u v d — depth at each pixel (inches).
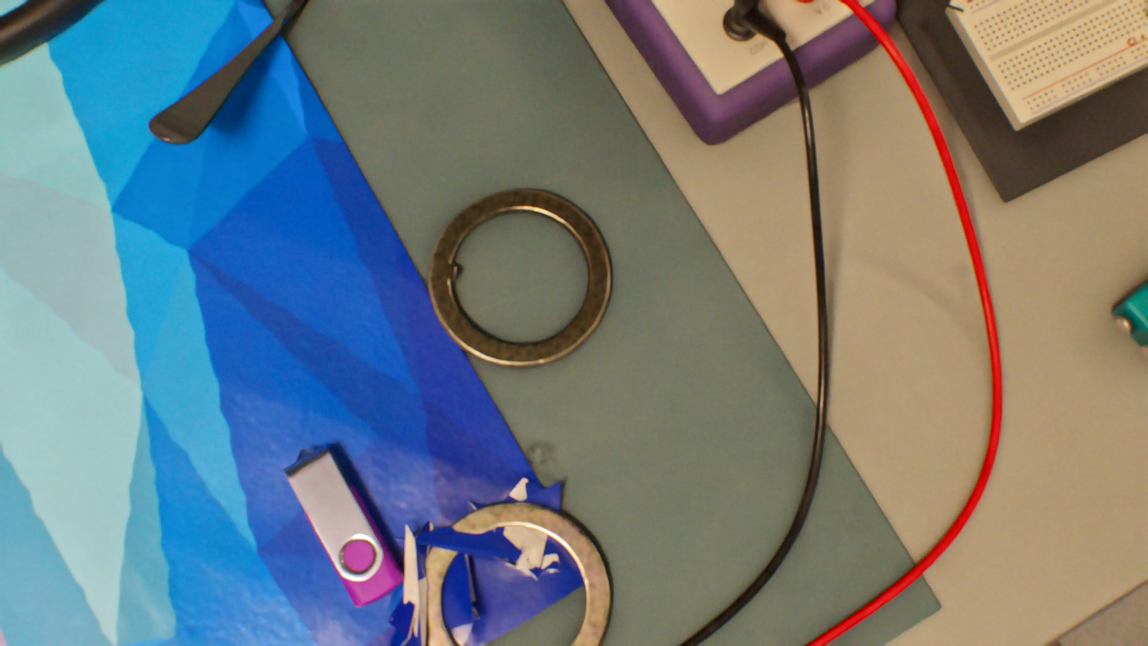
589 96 21.42
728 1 20.22
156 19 21.56
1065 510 20.17
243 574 19.75
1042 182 21.01
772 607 19.76
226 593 19.69
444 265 20.59
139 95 21.30
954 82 21.34
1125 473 20.29
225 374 20.38
